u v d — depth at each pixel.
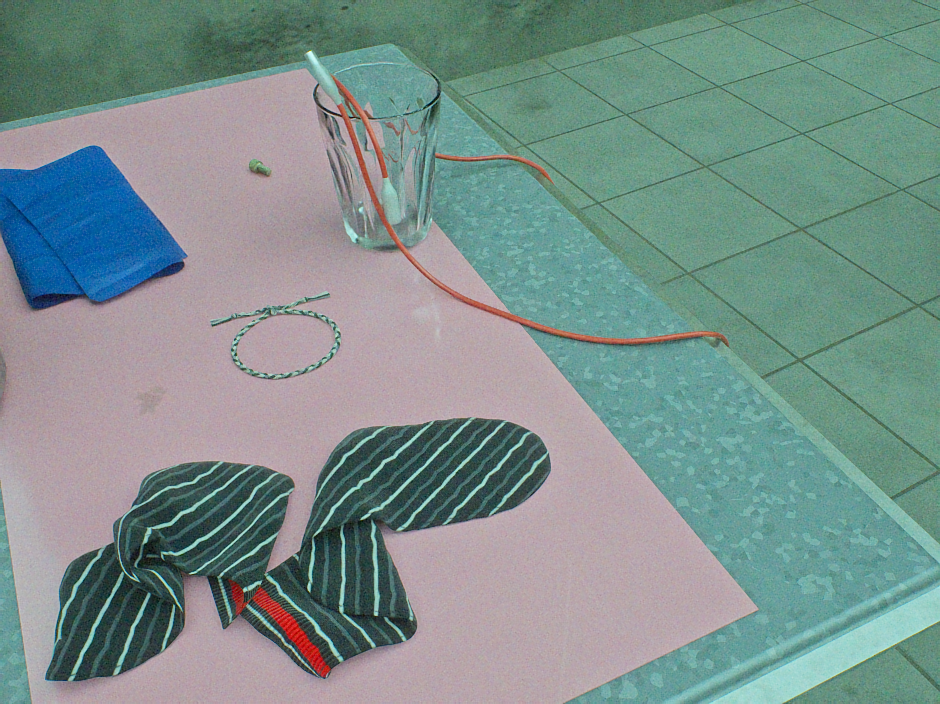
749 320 1.742
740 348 1.683
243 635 0.427
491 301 0.609
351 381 0.554
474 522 0.473
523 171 0.734
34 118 0.814
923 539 0.475
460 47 2.480
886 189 2.077
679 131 2.292
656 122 2.328
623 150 2.226
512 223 0.679
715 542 0.463
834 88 2.454
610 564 0.453
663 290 0.633
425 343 0.579
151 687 0.408
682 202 2.050
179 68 2.138
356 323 0.594
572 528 0.470
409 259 0.612
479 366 0.562
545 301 0.610
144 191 0.719
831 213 2.008
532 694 0.403
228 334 0.588
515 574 0.449
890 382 1.610
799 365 1.646
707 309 1.768
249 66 2.218
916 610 0.444
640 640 0.422
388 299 0.612
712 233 1.958
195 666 0.415
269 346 0.579
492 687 0.406
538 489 0.489
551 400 0.539
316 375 0.558
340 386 0.551
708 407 0.534
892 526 0.469
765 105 2.388
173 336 0.587
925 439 1.509
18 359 0.573
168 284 0.628
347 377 0.556
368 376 0.557
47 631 0.430
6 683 0.412
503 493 0.484
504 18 2.498
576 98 2.433
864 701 1.175
